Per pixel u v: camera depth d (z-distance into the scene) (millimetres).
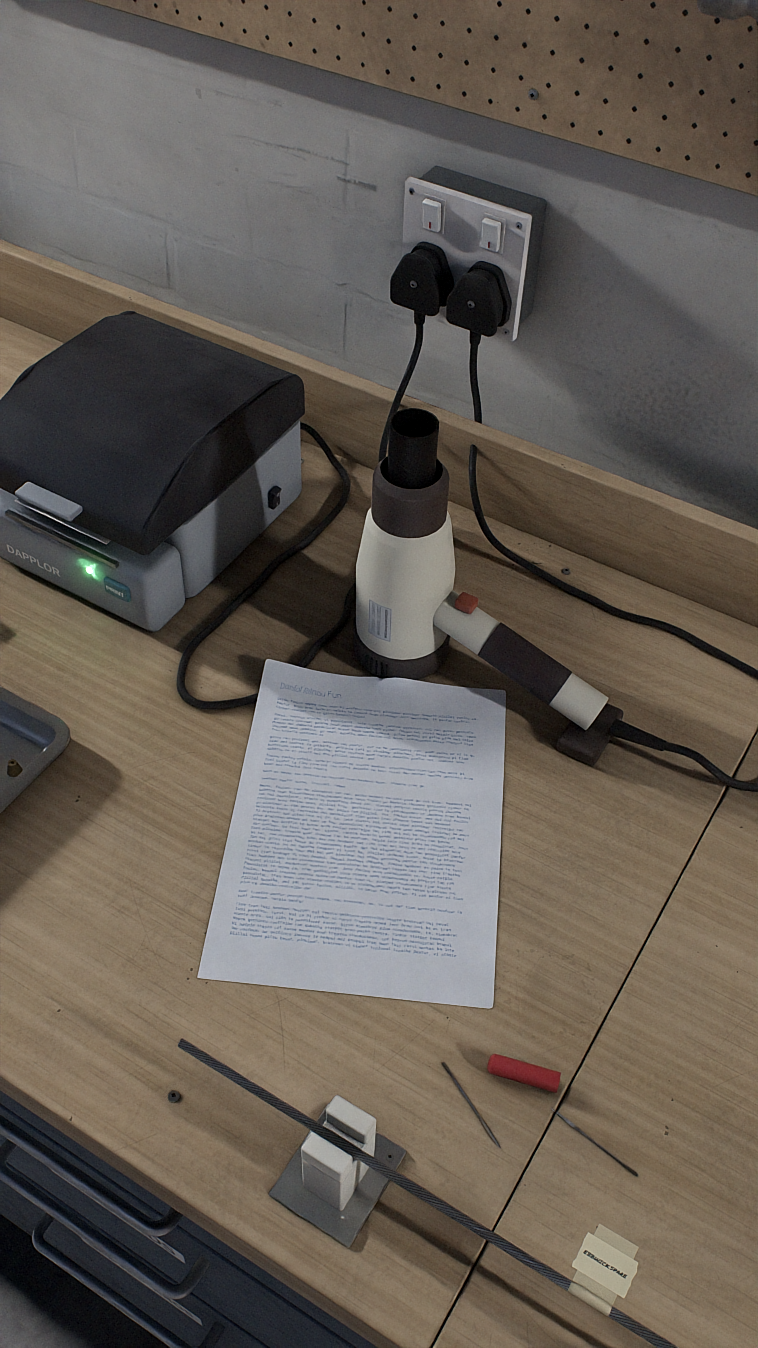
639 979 900
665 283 1083
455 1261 769
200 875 948
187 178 1294
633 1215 790
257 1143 814
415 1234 779
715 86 938
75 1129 823
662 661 1108
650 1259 772
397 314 1261
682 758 1036
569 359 1186
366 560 1005
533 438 1270
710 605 1154
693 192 1018
